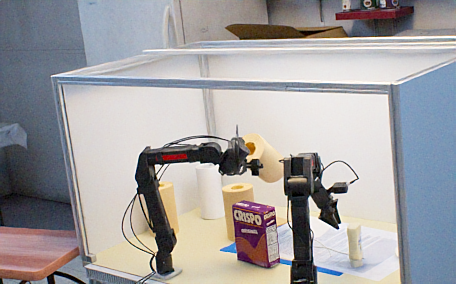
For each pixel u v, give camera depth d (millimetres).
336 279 2653
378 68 2981
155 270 2878
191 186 3543
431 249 2200
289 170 2439
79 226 3045
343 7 4136
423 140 2123
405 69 2909
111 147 3171
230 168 2709
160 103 3364
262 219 2766
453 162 2273
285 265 2818
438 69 2164
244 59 3393
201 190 3372
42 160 6554
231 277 2769
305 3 4501
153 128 3342
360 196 3176
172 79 2524
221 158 2698
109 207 3183
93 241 3130
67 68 6044
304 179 2420
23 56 6372
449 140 2244
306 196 2412
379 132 3046
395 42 2882
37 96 6381
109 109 3151
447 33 3670
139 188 2767
